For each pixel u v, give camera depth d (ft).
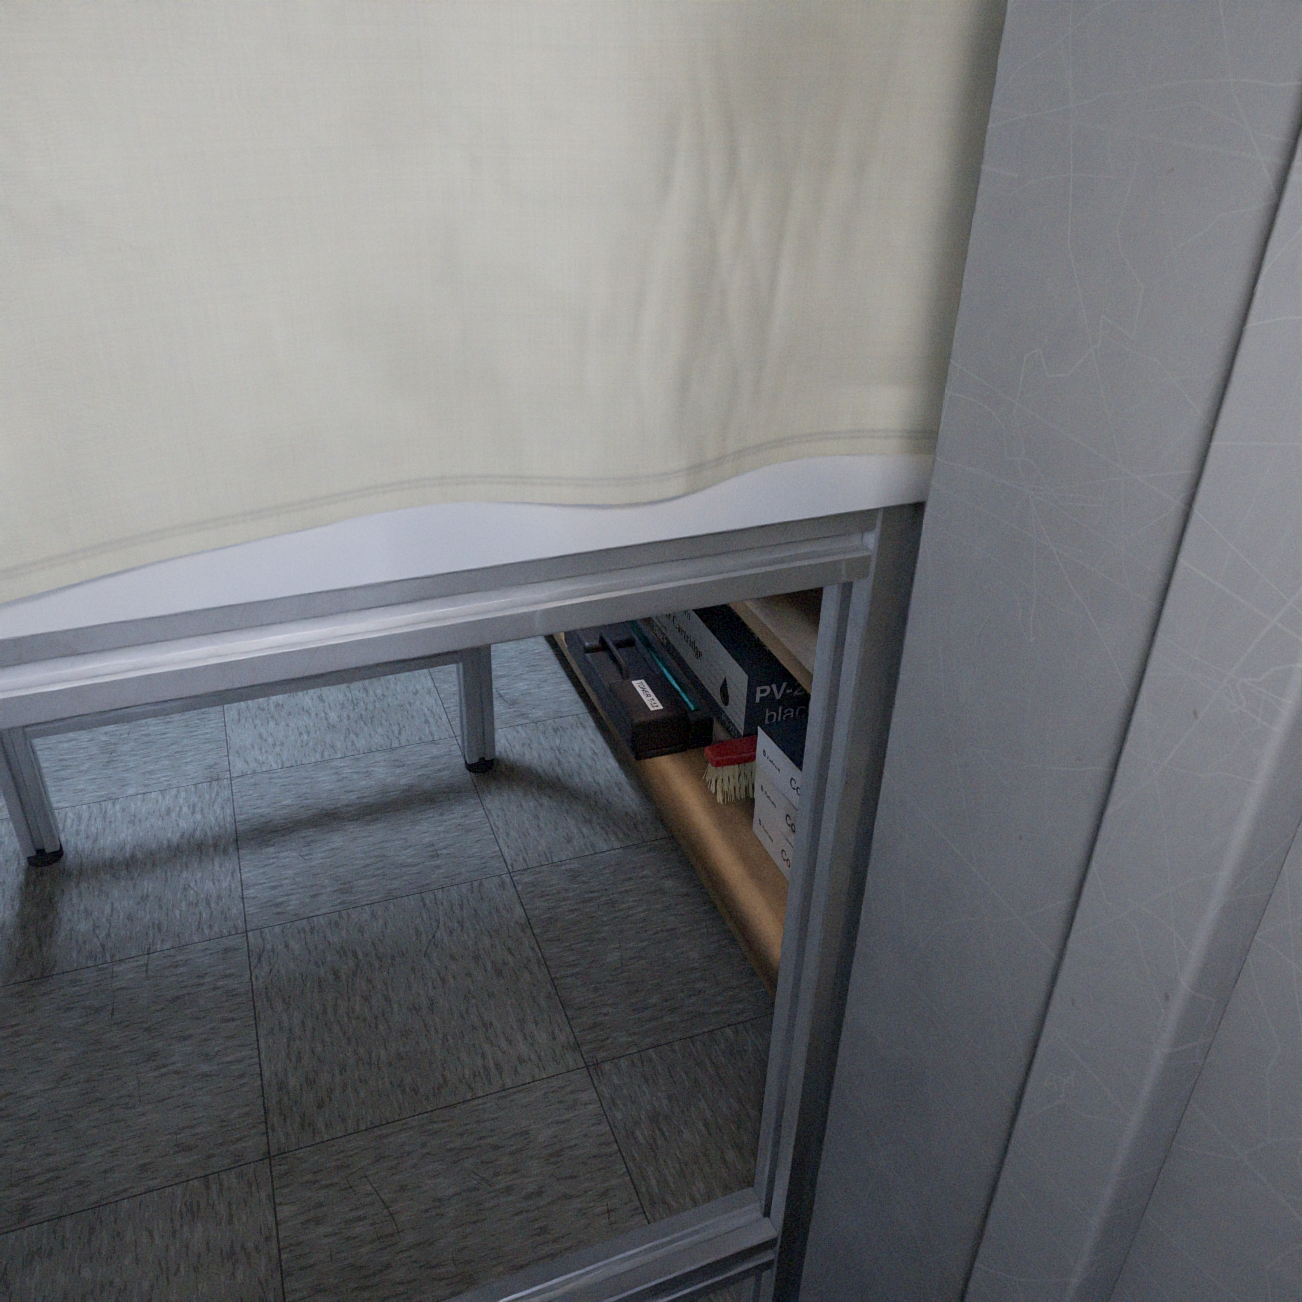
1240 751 0.552
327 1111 3.596
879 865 1.003
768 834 4.143
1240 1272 0.667
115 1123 3.536
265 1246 3.212
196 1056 3.762
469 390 1.275
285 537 1.294
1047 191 0.676
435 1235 3.254
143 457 1.134
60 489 1.096
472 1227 3.278
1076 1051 0.711
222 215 1.076
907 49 1.273
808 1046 2.226
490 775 5.124
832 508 1.576
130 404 1.105
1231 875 0.575
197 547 1.205
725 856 4.157
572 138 1.147
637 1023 3.935
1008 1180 0.807
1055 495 0.712
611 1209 3.339
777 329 1.379
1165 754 0.599
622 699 4.670
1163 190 0.596
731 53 1.167
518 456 1.318
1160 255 0.605
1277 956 0.605
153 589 1.264
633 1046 3.850
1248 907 0.594
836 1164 1.195
